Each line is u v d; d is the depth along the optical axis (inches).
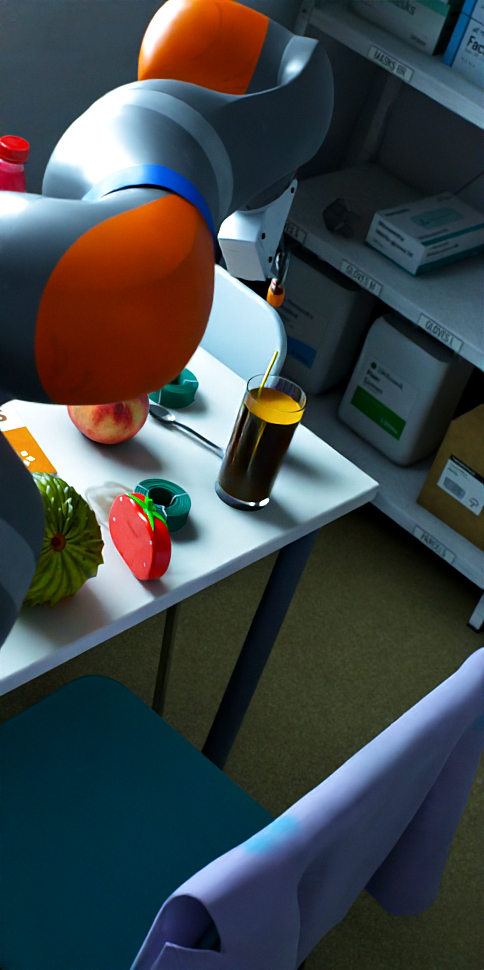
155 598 64.42
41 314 38.58
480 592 119.97
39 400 40.52
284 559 77.36
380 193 123.87
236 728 84.30
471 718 59.95
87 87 101.41
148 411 71.30
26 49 95.07
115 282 38.54
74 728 73.11
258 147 48.51
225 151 46.83
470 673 61.00
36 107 98.88
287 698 104.90
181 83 47.34
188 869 68.49
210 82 50.76
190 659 105.25
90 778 71.00
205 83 50.77
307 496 72.92
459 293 114.20
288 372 126.61
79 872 66.74
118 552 66.03
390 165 128.38
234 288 80.50
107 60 101.30
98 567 64.93
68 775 70.78
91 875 66.79
